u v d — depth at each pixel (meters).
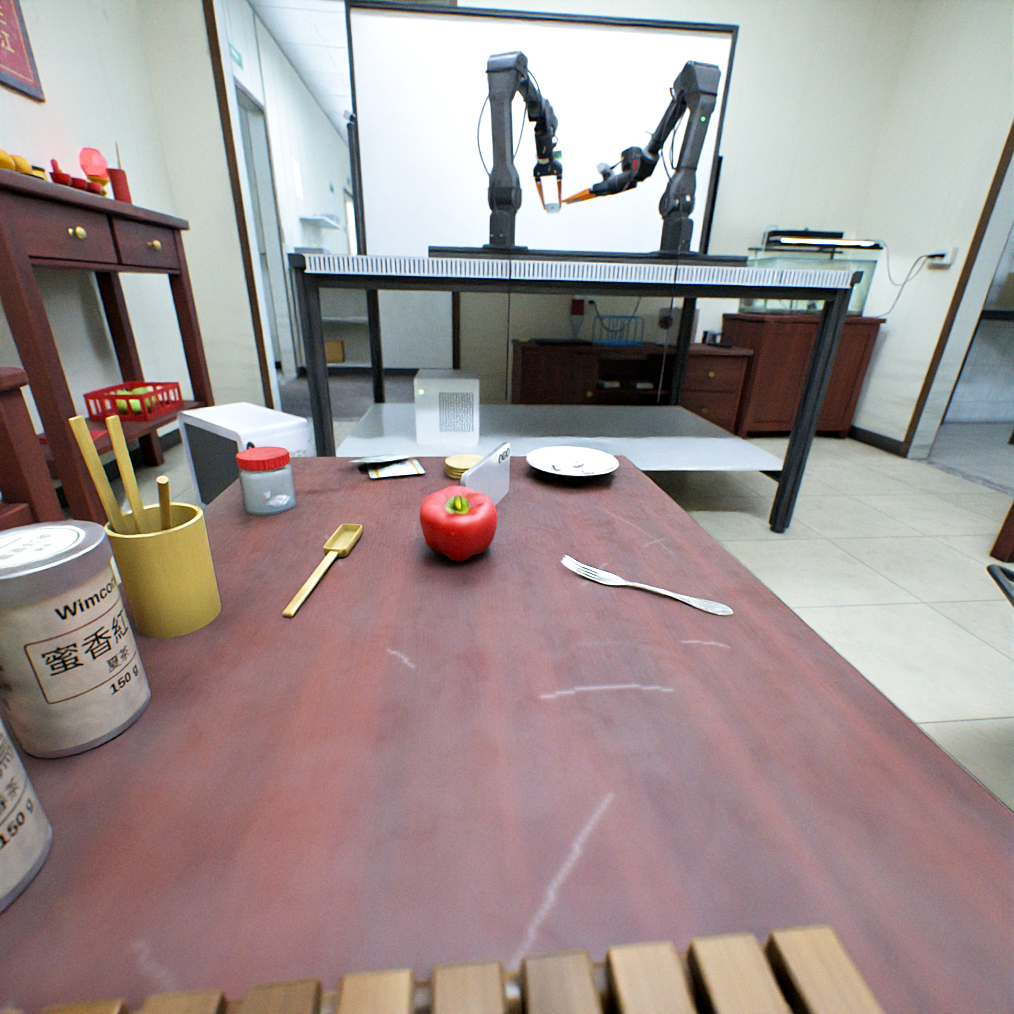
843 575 1.539
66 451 1.421
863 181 2.934
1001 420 3.631
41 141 1.783
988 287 2.408
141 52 2.379
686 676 0.392
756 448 1.969
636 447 1.941
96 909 0.236
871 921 0.239
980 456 2.799
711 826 0.281
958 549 1.723
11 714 0.298
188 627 0.424
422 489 0.749
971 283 2.392
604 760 0.319
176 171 2.600
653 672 0.395
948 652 1.209
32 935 0.226
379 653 0.408
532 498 0.727
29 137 1.732
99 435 1.667
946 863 0.265
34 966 0.216
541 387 2.752
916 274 2.654
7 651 0.278
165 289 2.551
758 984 0.166
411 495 0.726
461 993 0.162
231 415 1.636
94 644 0.303
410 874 0.254
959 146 2.421
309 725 0.339
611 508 0.699
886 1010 0.209
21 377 0.873
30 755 0.312
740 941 0.177
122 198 1.810
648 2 2.522
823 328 1.564
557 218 2.373
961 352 2.521
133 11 2.323
